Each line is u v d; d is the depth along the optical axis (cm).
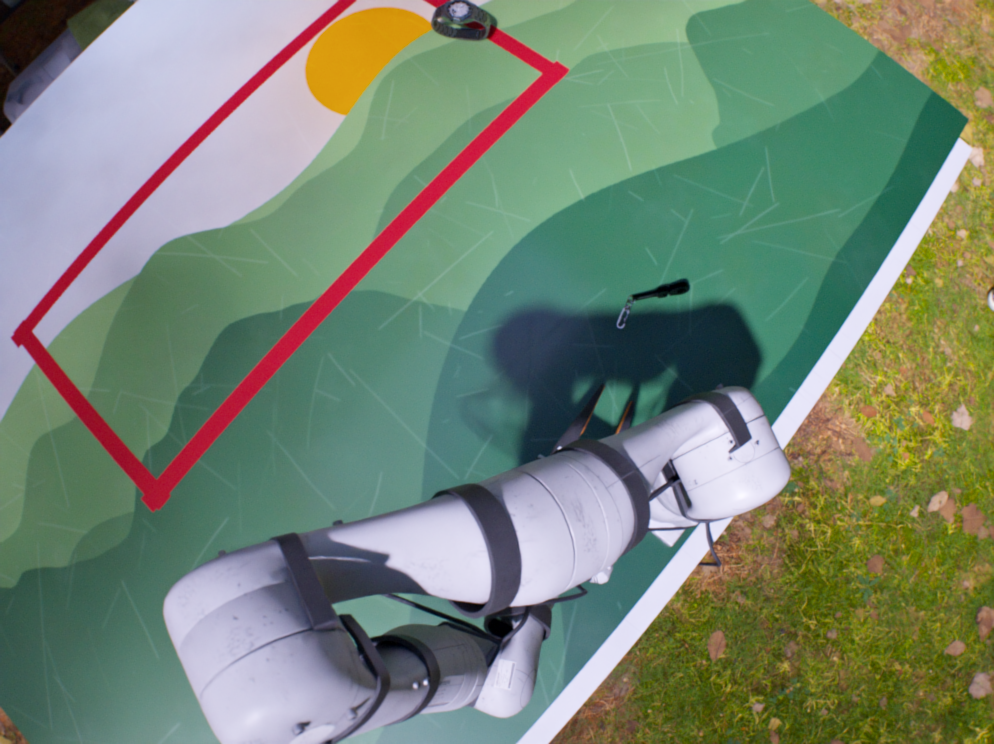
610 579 88.5
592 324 96.7
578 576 46.6
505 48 108.2
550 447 92.8
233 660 32.5
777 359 95.1
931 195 101.5
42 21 218.3
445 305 97.7
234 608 34.0
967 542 168.1
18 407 95.2
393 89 106.6
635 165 102.6
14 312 99.1
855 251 98.9
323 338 96.9
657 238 99.7
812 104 105.2
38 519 91.0
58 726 83.5
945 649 161.4
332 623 35.1
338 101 106.3
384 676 37.8
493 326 96.9
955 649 161.2
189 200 102.8
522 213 100.9
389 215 101.2
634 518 49.2
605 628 87.0
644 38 108.4
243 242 100.7
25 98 156.8
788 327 96.2
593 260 99.0
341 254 99.9
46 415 94.9
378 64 107.9
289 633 33.8
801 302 97.0
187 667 34.0
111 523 90.9
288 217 101.6
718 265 98.5
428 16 110.2
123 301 99.0
